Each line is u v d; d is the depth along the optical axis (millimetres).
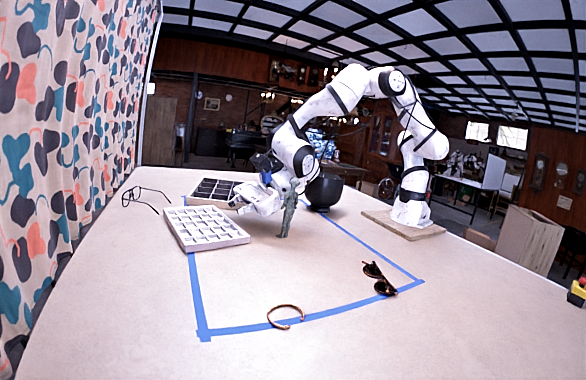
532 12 1467
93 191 597
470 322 350
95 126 570
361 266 588
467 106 7300
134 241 517
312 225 837
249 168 6768
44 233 286
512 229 2132
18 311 156
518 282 476
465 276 540
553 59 2018
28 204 239
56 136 323
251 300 411
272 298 427
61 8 227
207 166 6170
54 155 325
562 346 185
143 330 277
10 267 165
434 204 5596
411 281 523
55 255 325
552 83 2695
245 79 6346
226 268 502
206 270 479
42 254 266
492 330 311
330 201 946
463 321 357
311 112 795
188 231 612
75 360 173
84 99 454
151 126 5122
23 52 173
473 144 8373
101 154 627
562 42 1520
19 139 209
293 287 472
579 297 278
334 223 884
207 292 409
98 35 431
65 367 154
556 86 2687
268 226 774
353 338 337
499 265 596
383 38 4158
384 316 394
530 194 2986
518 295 412
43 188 293
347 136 6668
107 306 294
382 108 5487
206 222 683
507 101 5019
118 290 340
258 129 8422
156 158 5338
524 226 1833
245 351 290
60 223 351
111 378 176
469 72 4231
